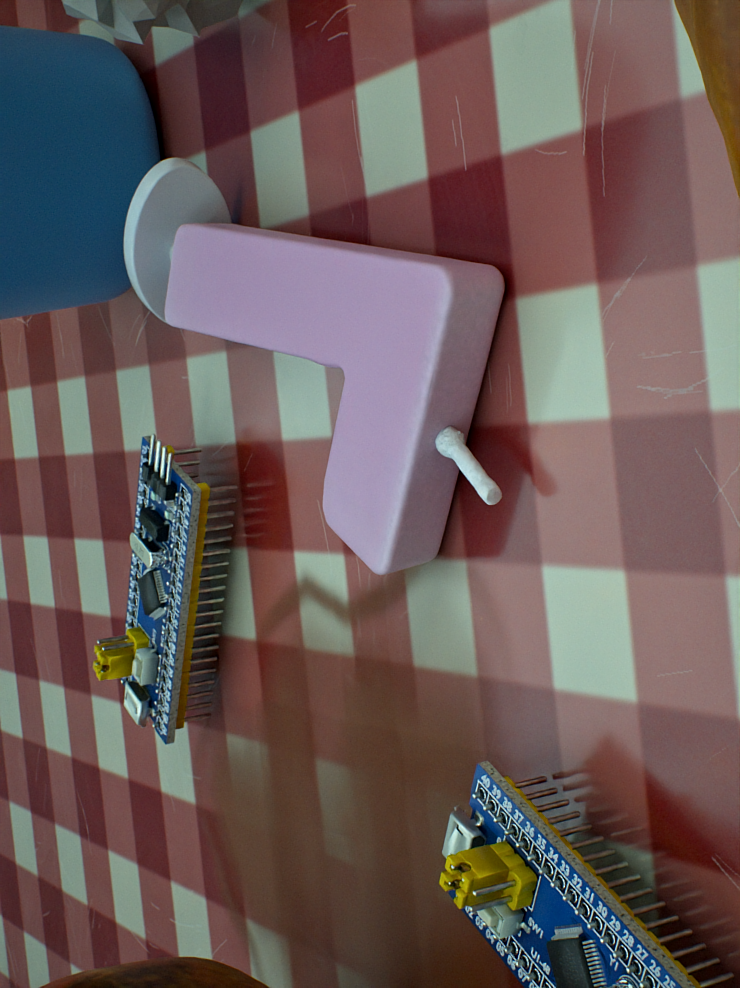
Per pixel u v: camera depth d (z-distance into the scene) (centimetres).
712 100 12.4
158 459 29.3
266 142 27.2
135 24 25.5
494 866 20.9
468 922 24.3
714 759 19.3
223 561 30.0
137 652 30.7
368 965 27.1
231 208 28.6
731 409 18.5
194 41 29.1
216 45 28.4
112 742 36.4
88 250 30.1
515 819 21.1
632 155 19.4
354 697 26.6
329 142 25.5
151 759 34.5
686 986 18.6
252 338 25.5
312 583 27.4
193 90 29.4
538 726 22.3
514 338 21.9
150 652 30.7
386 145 24.1
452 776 24.3
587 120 20.1
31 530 39.5
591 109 20.0
